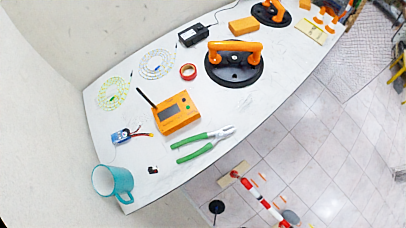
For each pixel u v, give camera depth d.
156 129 0.395
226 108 0.424
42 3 0.196
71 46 0.352
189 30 0.543
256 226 0.757
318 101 1.252
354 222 0.580
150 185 0.314
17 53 0.156
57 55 0.324
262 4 0.659
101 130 0.387
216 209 0.791
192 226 0.543
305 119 1.175
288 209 0.804
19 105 0.135
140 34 0.532
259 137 1.127
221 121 0.405
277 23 0.588
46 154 0.164
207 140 0.379
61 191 0.144
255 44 0.428
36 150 0.139
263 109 0.418
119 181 0.252
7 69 0.112
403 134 0.889
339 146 1.011
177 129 0.389
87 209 0.176
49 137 0.201
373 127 1.038
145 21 0.508
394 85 1.236
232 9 0.664
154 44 0.564
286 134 1.123
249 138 1.127
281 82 0.461
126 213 0.262
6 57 0.111
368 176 0.792
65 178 0.180
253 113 0.413
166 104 0.393
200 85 0.464
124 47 0.518
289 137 1.108
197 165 0.346
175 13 0.572
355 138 1.020
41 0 0.189
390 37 1.840
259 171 0.989
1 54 0.092
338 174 0.883
